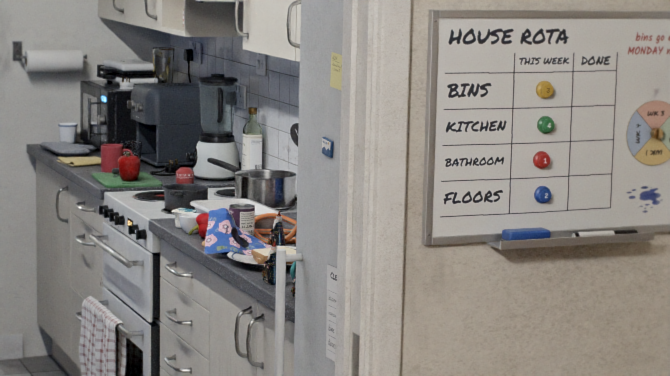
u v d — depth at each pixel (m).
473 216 3.089
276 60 5.677
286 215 5.144
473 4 3.033
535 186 3.130
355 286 3.063
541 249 3.172
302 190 3.737
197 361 4.745
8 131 6.683
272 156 5.753
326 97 3.579
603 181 3.187
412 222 3.056
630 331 3.282
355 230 3.052
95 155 6.397
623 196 3.210
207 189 5.217
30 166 6.741
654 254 3.274
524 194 3.124
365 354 3.053
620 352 3.281
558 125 3.128
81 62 6.638
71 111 6.770
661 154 3.224
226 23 5.659
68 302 6.266
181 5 5.881
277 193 5.246
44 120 6.733
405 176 3.017
